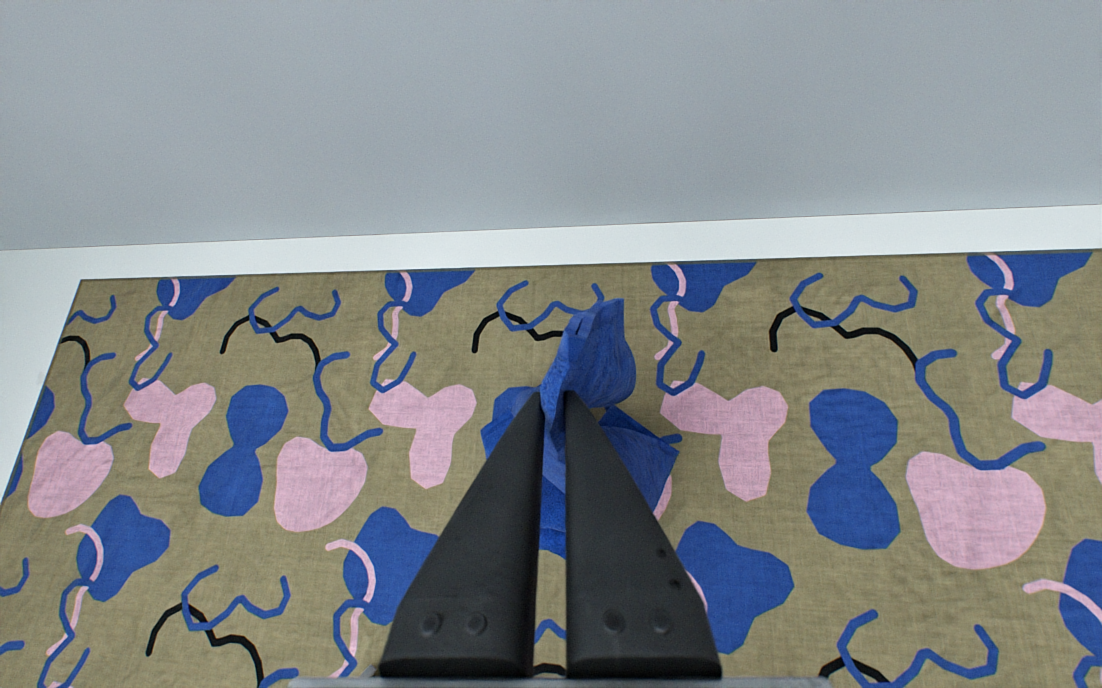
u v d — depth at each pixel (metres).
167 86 0.328
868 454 0.396
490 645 0.087
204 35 0.288
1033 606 0.350
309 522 0.444
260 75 0.316
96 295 0.562
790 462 0.402
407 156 0.395
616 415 0.425
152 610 0.439
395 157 0.397
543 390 0.157
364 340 0.494
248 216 0.502
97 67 0.314
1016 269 0.424
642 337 0.453
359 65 0.306
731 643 0.369
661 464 0.383
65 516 0.480
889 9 0.258
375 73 0.312
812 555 0.379
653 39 0.281
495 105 0.336
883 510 0.382
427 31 0.280
